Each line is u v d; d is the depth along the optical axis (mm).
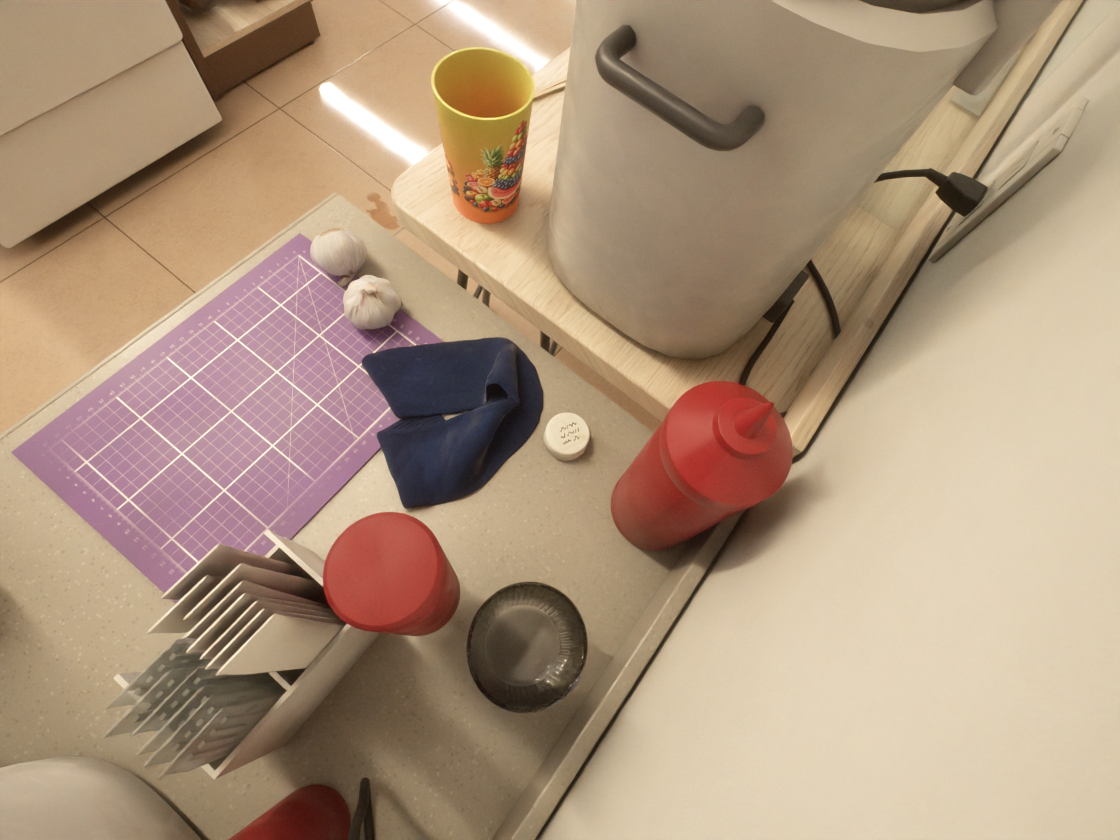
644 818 248
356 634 372
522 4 2134
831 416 435
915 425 279
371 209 1686
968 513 189
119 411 481
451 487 488
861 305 538
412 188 553
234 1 1736
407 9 2042
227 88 1772
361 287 506
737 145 277
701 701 281
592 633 464
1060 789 104
